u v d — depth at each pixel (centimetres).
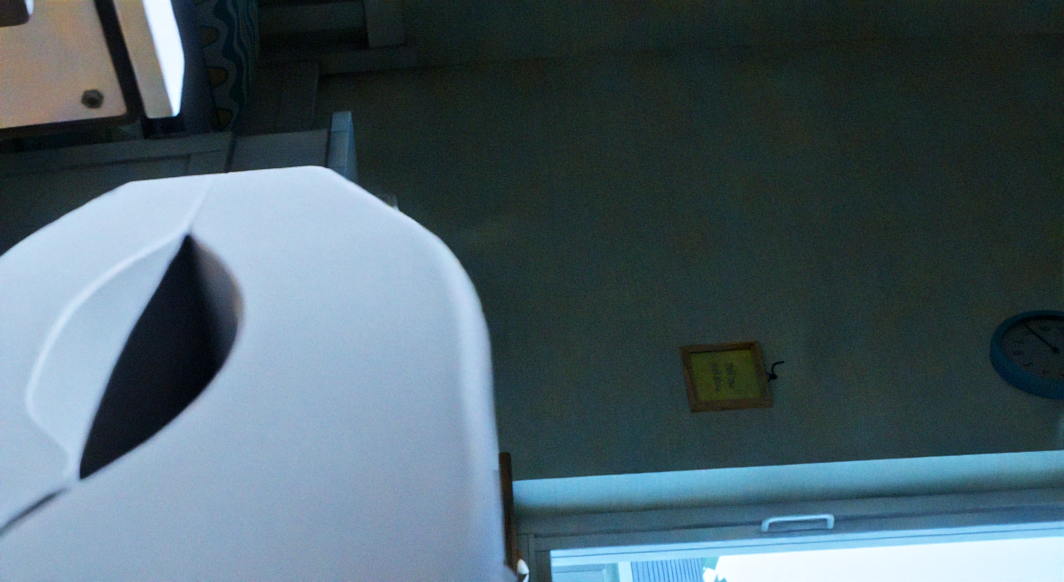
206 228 19.5
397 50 346.0
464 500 14.4
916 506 251.5
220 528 14.5
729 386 263.8
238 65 309.0
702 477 252.4
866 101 326.8
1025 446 247.6
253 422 15.6
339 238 18.7
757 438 255.3
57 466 15.4
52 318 17.6
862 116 322.6
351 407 15.6
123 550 14.4
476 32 349.2
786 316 277.0
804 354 269.1
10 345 17.2
